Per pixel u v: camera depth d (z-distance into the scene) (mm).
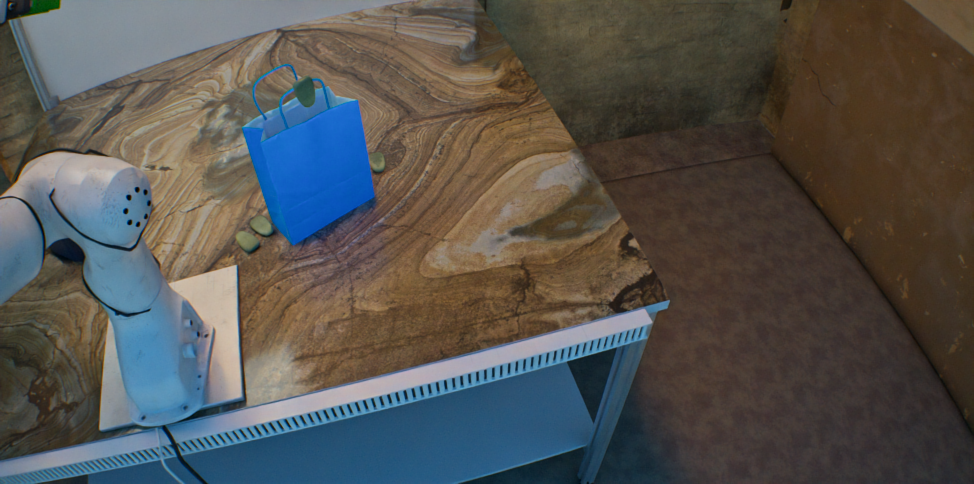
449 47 1478
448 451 1462
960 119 1505
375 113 1285
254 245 1020
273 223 1068
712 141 2641
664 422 1774
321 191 1014
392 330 928
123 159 1208
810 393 1835
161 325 780
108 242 598
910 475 1627
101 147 1246
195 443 811
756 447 1718
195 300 940
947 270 1734
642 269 1018
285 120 881
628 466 1685
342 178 1030
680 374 1881
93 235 584
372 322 937
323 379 870
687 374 1881
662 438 1741
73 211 564
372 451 1453
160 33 1433
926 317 1883
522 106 1307
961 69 1430
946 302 1766
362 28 1558
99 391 829
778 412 1792
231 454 1420
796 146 2423
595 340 938
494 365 898
